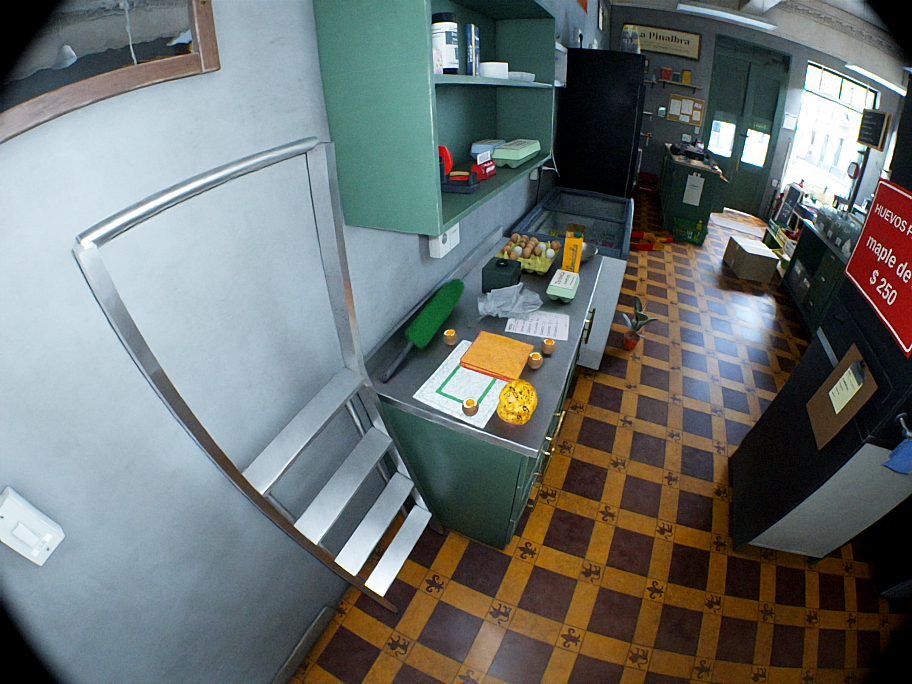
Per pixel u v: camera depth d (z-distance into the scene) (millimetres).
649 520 1417
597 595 1185
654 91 4651
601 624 1088
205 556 587
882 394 598
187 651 518
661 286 3021
